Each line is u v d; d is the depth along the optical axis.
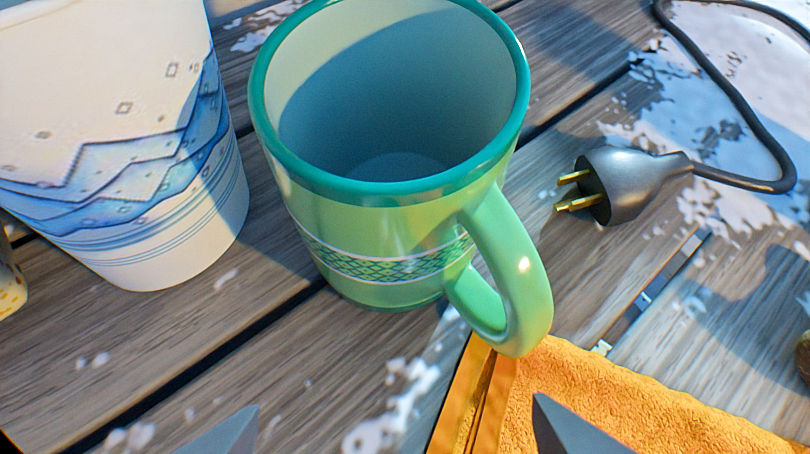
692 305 0.212
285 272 0.207
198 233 0.187
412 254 0.152
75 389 0.171
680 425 0.172
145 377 0.176
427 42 0.204
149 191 0.155
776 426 0.182
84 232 0.154
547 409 0.095
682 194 0.253
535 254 0.138
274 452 0.164
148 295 0.196
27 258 0.202
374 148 0.243
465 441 0.168
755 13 0.376
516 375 0.179
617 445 0.081
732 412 0.184
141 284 0.190
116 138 0.134
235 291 0.200
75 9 0.107
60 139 0.123
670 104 0.298
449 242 0.157
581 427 0.088
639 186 0.226
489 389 0.176
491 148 0.137
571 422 0.089
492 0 0.359
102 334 0.185
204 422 0.168
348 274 0.167
